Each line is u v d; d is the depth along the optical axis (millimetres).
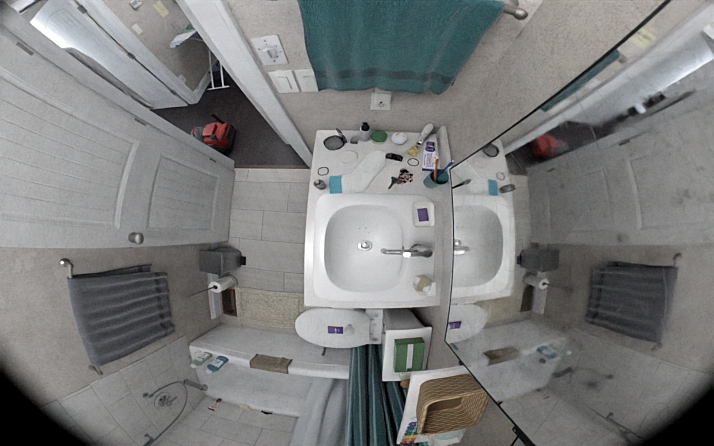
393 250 683
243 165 1764
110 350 297
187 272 1126
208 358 776
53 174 309
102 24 532
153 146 831
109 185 577
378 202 822
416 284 677
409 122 855
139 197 747
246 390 835
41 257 235
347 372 858
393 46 361
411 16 281
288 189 1712
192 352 815
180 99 1836
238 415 545
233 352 907
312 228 797
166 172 947
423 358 694
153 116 825
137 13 731
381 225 928
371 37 340
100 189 528
